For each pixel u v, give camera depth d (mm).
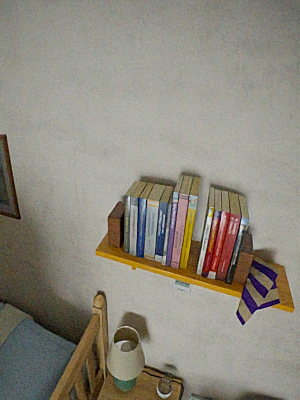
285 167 593
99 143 829
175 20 540
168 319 1093
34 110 865
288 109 521
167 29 560
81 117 807
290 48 461
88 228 1037
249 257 625
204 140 676
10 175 1062
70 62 719
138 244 762
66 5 623
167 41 578
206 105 623
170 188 732
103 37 639
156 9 543
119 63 664
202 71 581
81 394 1131
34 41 721
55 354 1070
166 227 688
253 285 654
